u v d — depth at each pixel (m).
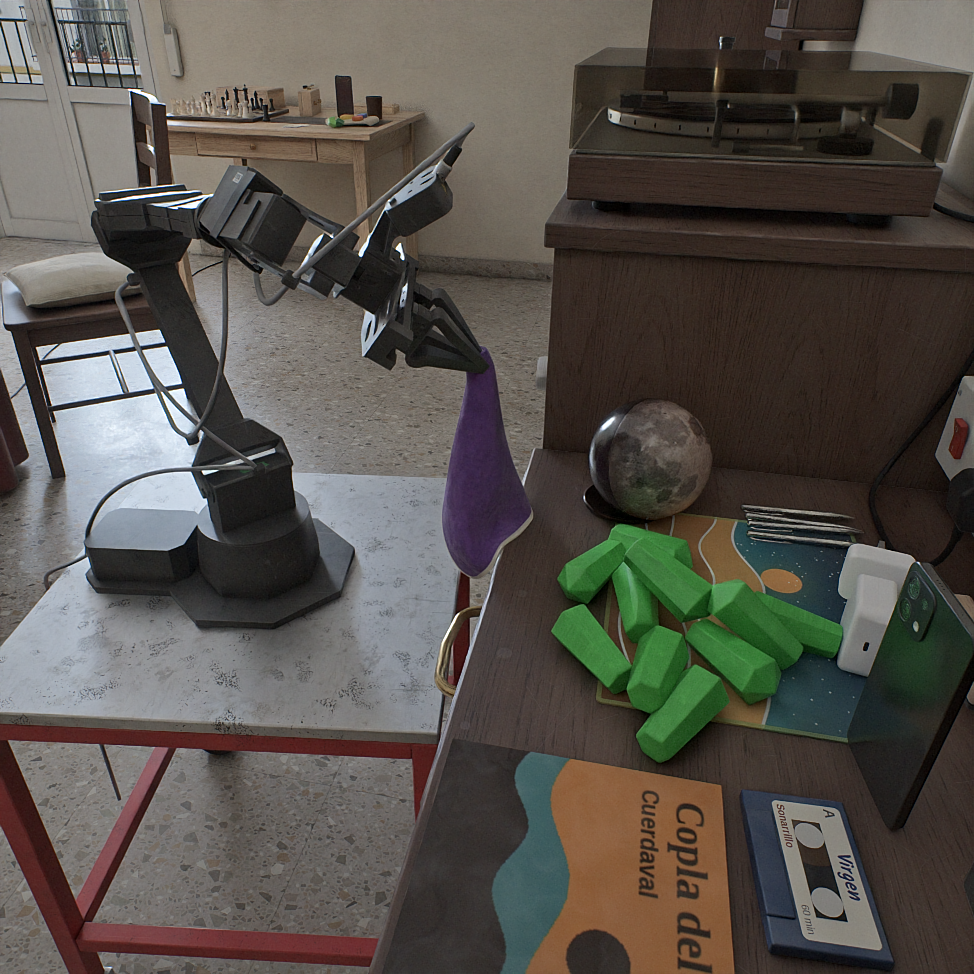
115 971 1.111
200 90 3.867
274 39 3.682
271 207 0.612
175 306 0.881
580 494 0.842
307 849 1.272
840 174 0.756
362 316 3.476
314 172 3.954
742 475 0.881
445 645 0.787
